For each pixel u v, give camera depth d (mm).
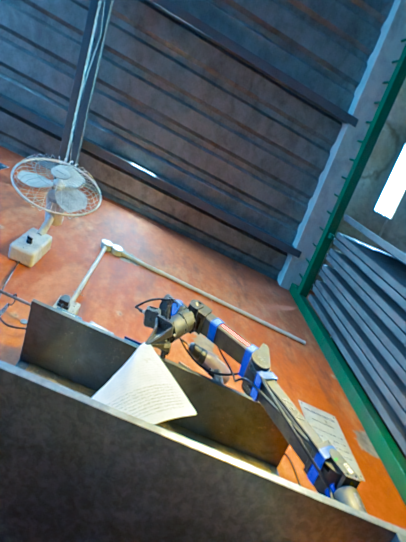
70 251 1737
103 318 1413
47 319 969
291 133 2625
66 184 1707
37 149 2559
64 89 2444
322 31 2456
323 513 611
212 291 2155
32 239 1487
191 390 1039
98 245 1939
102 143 2567
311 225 2755
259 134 2620
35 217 1862
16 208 1845
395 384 1616
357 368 1894
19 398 538
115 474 582
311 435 775
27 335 983
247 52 2352
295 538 628
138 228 2458
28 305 1166
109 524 615
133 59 2413
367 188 2977
